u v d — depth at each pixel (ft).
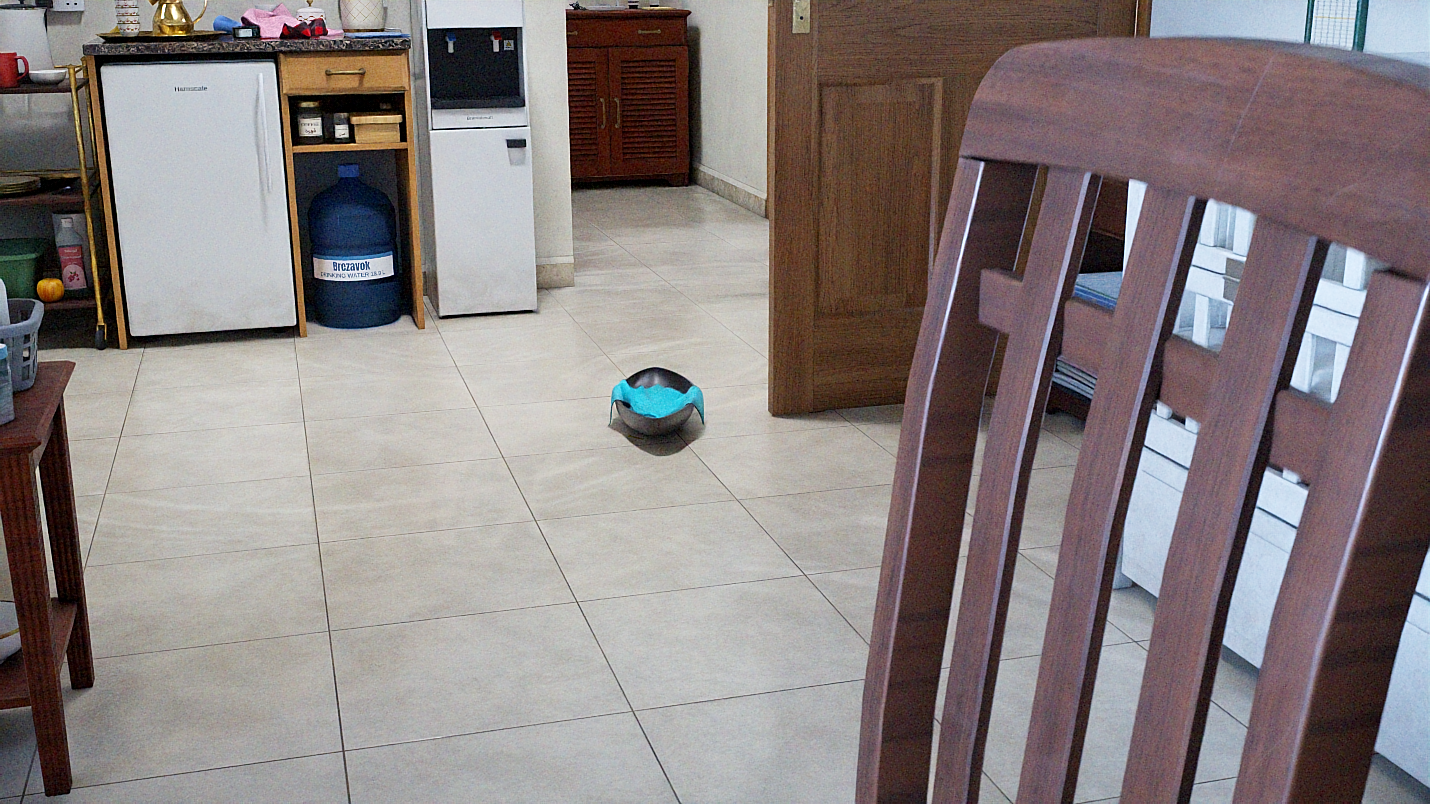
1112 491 2.516
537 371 13.975
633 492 10.790
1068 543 2.636
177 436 12.126
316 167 16.507
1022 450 2.801
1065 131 2.739
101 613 8.840
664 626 8.622
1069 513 2.636
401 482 11.026
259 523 10.239
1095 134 2.651
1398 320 1.881
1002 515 2.851
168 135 14.393
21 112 15.568
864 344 12.554
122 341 14.821
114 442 11.984
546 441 11.944
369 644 8.418
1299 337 2.151
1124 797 2.436
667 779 7.015
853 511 10.394
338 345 14.963
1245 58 2.289
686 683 7.943
